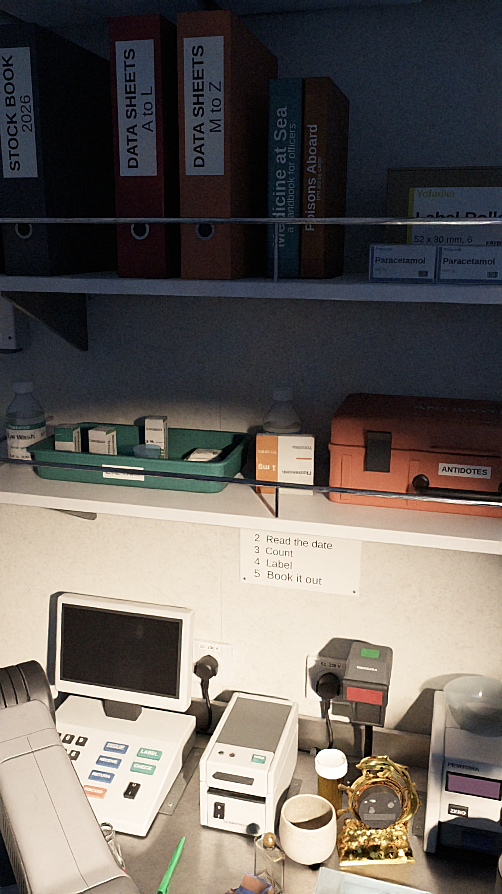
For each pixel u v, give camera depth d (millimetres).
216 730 1239
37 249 1004
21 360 1361
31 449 1148
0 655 1544
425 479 1023
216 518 1034
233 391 1274
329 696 1325
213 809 1185
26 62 945
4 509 1451
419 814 1225
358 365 1209
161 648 1321
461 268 892
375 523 999
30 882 553
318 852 1113
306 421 1255
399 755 1343
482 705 1219
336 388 1228
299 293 903
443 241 1007
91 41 1188
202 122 911
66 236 1046
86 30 1186
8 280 996
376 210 1144
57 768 640
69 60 1020
